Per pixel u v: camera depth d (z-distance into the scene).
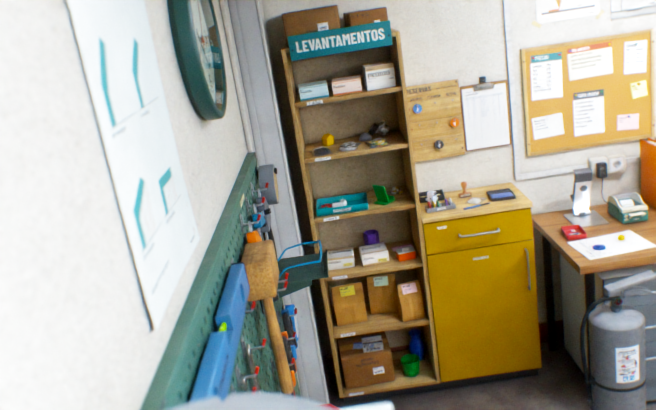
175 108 1.028
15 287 0.465
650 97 3.217
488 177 3.330
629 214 3.043
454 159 3.299
